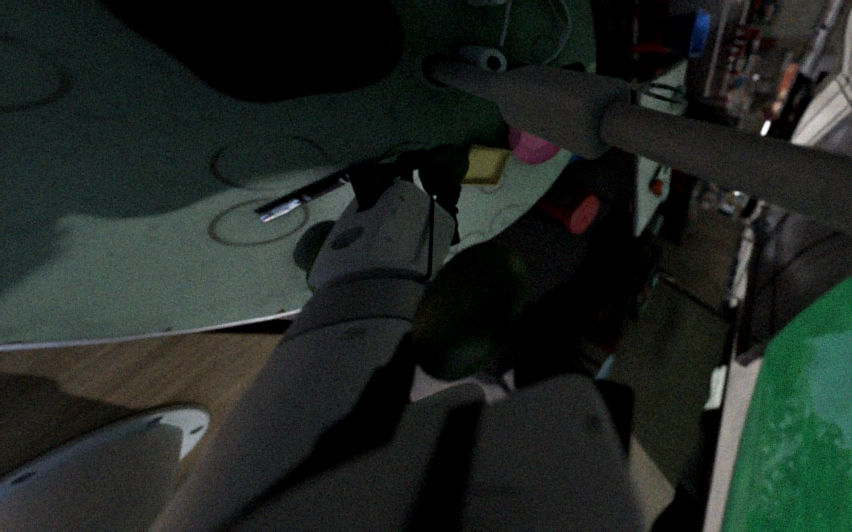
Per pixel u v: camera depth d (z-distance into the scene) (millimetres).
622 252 3537
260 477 99
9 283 165
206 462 101
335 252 173
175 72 190
